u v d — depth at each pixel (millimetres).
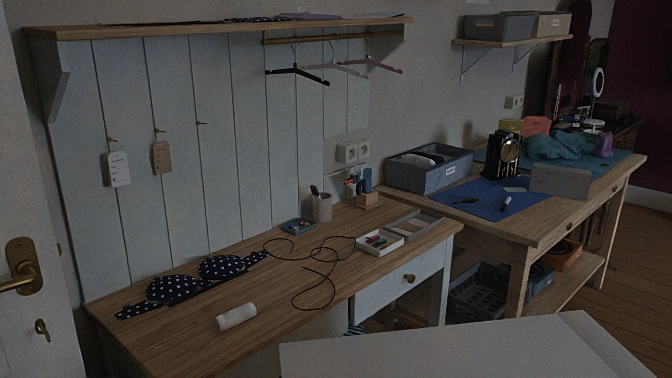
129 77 1181
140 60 1190
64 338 929
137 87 1201
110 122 1176
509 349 920
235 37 1364
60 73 940
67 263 1204
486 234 1776
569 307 2559
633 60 3619
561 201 1894
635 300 2622
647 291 2703
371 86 1863
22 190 813
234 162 1471
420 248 1535
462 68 2297
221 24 1132
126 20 1158
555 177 1920
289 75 1538
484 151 2468
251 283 1340
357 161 1917
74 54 1082
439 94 2219
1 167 783
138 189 1271
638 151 3752
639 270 2912
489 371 865
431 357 898
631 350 2252
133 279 1327
